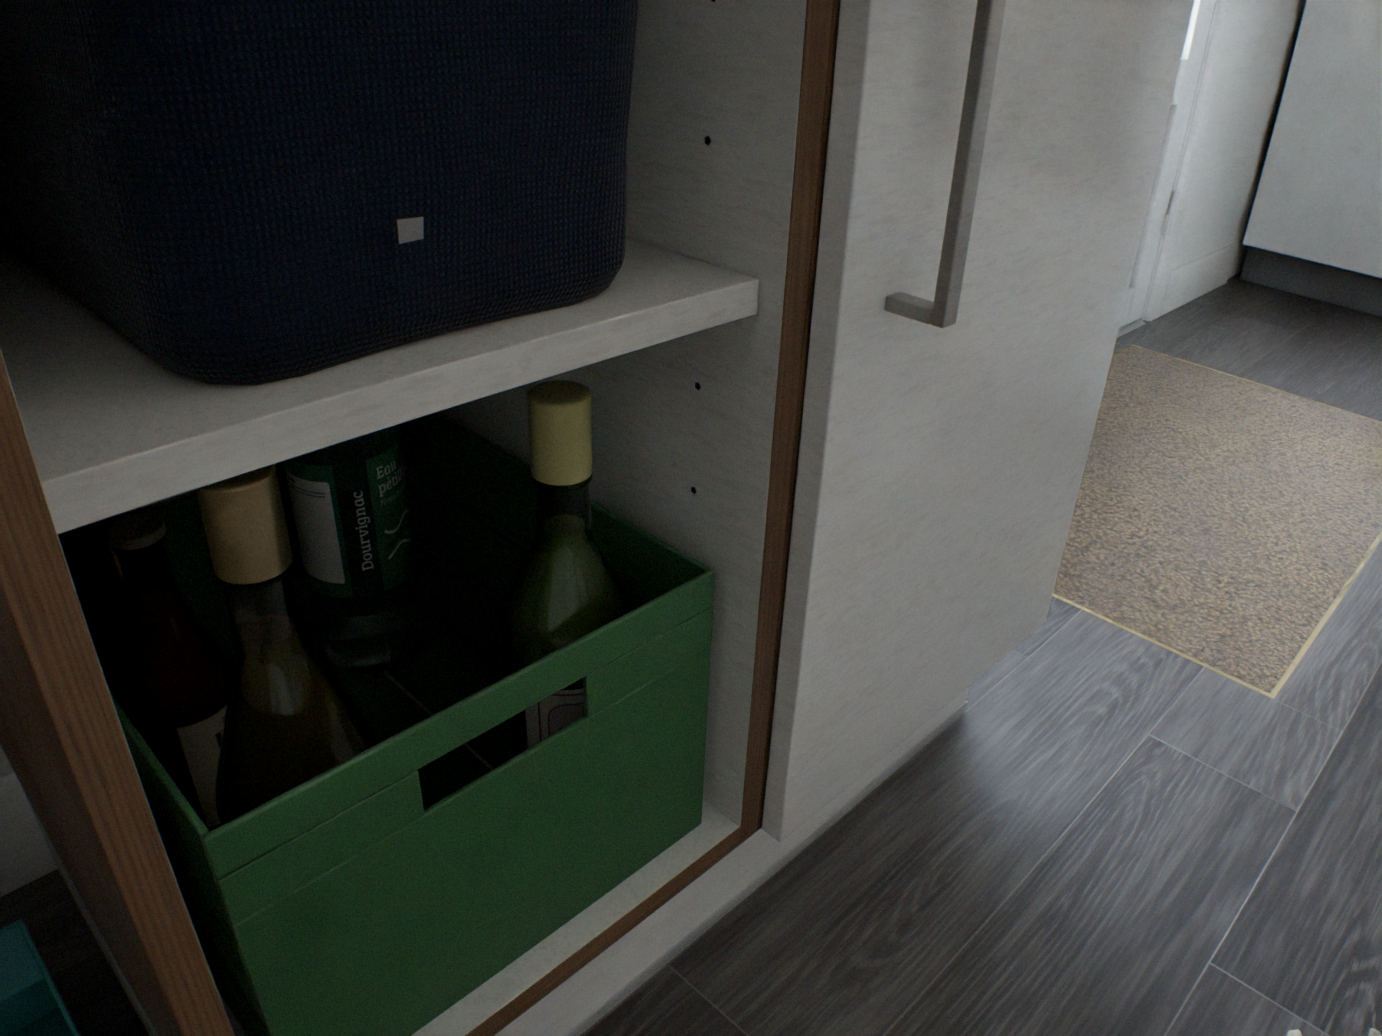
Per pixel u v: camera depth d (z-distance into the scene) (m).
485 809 0.494
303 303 0.340
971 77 0.436
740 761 0.637
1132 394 1.793
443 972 0.520
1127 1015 0.719
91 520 0.298
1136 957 0.764
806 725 0.630
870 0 0.416
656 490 0.603
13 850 0.753
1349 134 2.188
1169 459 1.561
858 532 0.583
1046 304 0.654
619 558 0.618
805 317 0.500
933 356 0.569
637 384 0.582
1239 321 2.218
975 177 0.461
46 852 0.775
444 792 0.670
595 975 0.680
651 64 0.489
